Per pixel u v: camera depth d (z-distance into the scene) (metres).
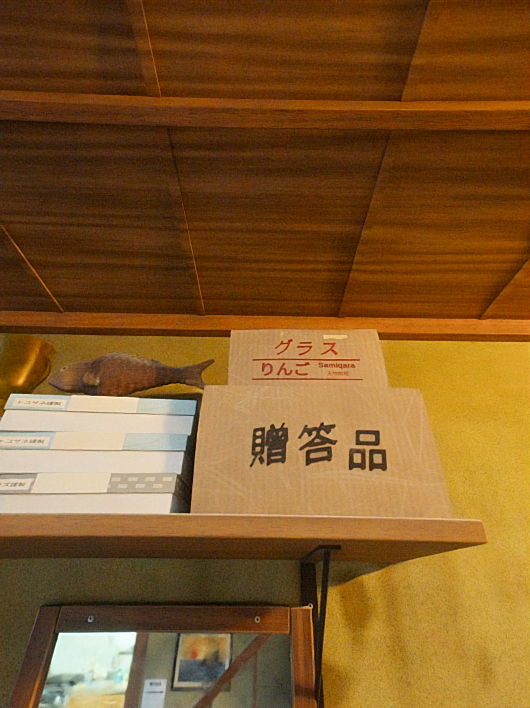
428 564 0.576
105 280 0.740
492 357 0.804
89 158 0.533
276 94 0.462
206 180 0.557
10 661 0.507
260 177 0.552
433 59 0.433
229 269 0.709
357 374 0.515
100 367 0.592
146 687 0.483
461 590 0.558
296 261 0.690
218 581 0.559
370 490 0.402
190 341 0.819
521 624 0.537
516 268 0.701
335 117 0.460
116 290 0.764
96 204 0.595
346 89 0.457
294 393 0.470
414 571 0.571
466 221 0.614
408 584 0.561
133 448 0.445
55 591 0.551
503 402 0.741
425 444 0.434
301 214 0.605
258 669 0.493
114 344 0.812
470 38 0.417
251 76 0.447
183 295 0.774
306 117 0.460
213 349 0.808
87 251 0.678
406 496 0.400
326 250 0.667
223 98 0.467
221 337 0.827
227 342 0.819
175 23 0.408
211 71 0.443
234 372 0.523
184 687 0.483
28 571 0.566
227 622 0.511
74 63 0.441
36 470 0.431
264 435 0.434
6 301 0.799
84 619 0.512
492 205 0.589
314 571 0.564
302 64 0.437
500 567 0.576
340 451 0.424
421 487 0.406
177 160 0.533
